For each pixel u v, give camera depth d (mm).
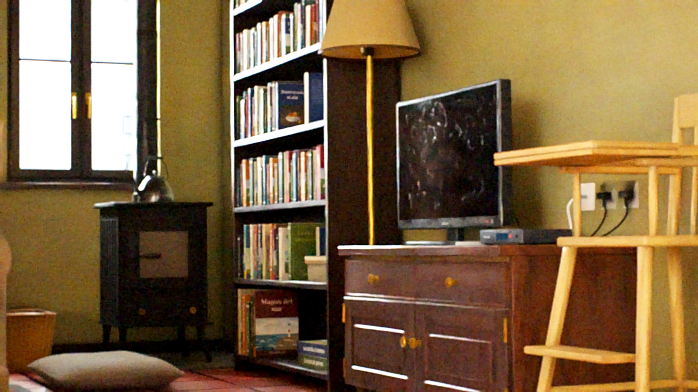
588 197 4000
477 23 4659
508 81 4026
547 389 3304
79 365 5276
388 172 5188
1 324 3066
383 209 5174
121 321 6383
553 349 3153
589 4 4013
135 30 6759
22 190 6915
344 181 5116
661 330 3678
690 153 3010
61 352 6946
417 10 5098
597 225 3970
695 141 3366
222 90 7341
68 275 6990
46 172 7059
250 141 5925
